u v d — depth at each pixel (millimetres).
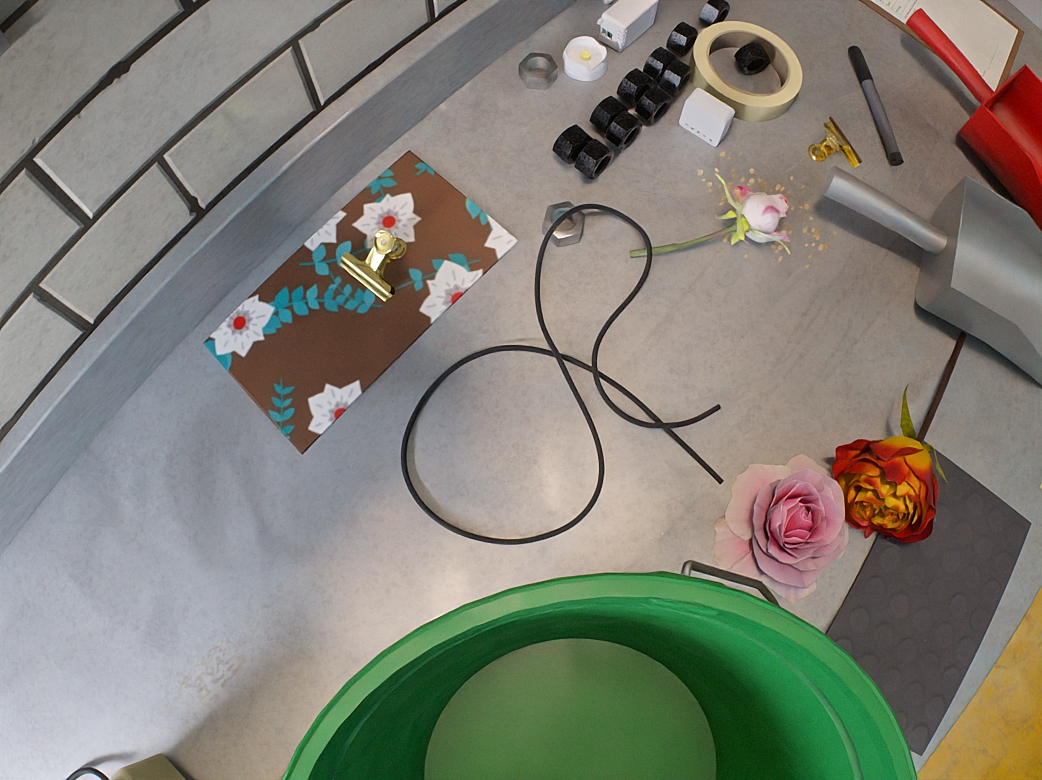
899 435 561
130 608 522
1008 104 631
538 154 621
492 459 556
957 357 564
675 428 562
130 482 548
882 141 633
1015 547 533
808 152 624
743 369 574
